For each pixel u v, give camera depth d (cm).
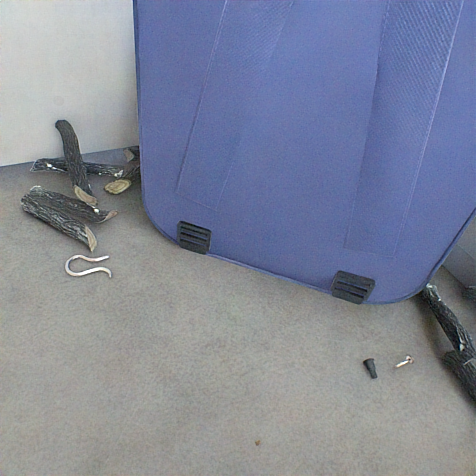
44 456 32.2
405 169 33.5
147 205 46.9
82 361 38.0
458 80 28.6
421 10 26.3
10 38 45.4
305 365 40.1
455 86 28.9
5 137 52.4
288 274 46.9
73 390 36.0
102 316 41.6
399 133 31.7
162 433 34.3
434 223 36.6
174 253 48.6
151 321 41.8
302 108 33.0
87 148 58.2
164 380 37.6
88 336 39.9
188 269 47.1
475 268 47.9
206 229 45.7
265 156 37.0
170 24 32.5
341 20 28.3
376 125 32.0
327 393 38.3
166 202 45.3
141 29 33.8
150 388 36.9
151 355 39.2
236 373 38.8
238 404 36.7
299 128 34.2
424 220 36.6
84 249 47.6
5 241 47.2
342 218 38.8
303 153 35.6
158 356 39.2
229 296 45.0
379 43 28.5
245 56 31.6
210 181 40.6
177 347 40.0
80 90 52.4
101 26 48.5
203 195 42.1
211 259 48.6
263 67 31.9
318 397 38.0
